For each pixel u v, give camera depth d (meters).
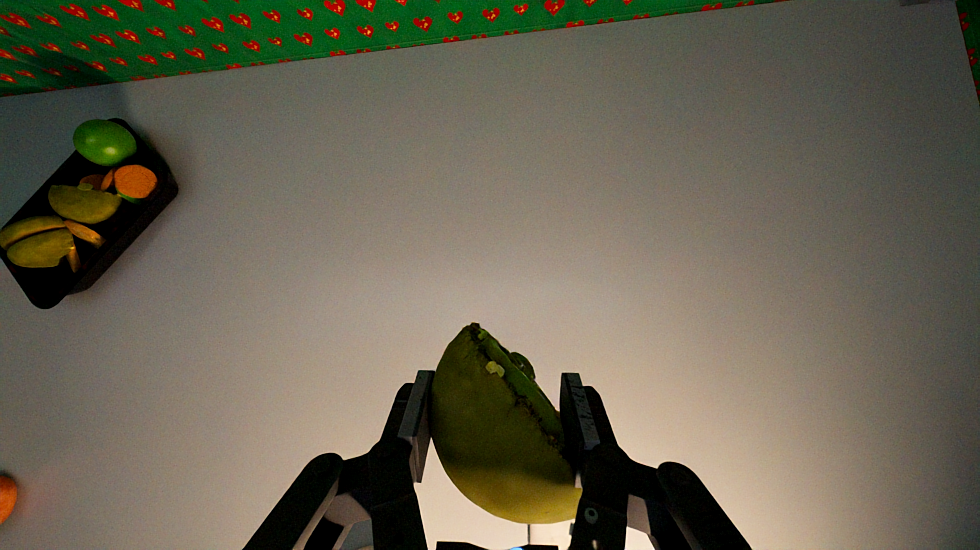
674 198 0.455
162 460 0.501
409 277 0.488
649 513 0.108
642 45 0.489
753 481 0.400
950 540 0.369
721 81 0.467
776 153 0.445
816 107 0.446
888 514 0.379
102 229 0.553
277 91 0.561
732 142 0.454
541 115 0.495
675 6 0.476
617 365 0.436
